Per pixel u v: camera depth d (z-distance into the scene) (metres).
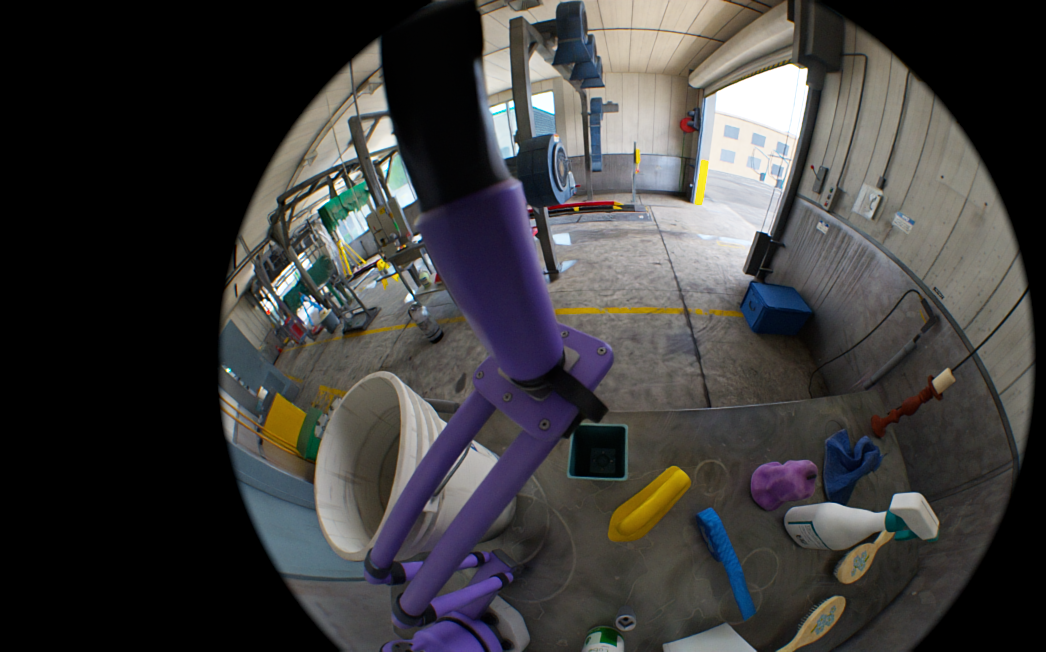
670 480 0.284
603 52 1.452
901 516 0.083
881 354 0.895
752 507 0.311
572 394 0.091
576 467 0.319
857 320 1.106
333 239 3.471
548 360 0.088
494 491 0.080
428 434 0.166
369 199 3.257
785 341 1.776
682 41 0.995
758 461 0.364
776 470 0.286
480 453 0.275
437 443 0.090
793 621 0.145
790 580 0.207
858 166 0.656
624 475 0.283
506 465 0.085
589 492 0.340
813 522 0.211
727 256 2.756
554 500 0.328
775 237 1.942
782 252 1.950
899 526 0.082
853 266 1.059
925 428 0.488
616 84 2.655
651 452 0.386
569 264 2.511
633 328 1.831
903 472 0.266
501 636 0.130
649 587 0.237
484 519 0.075
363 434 0.165
